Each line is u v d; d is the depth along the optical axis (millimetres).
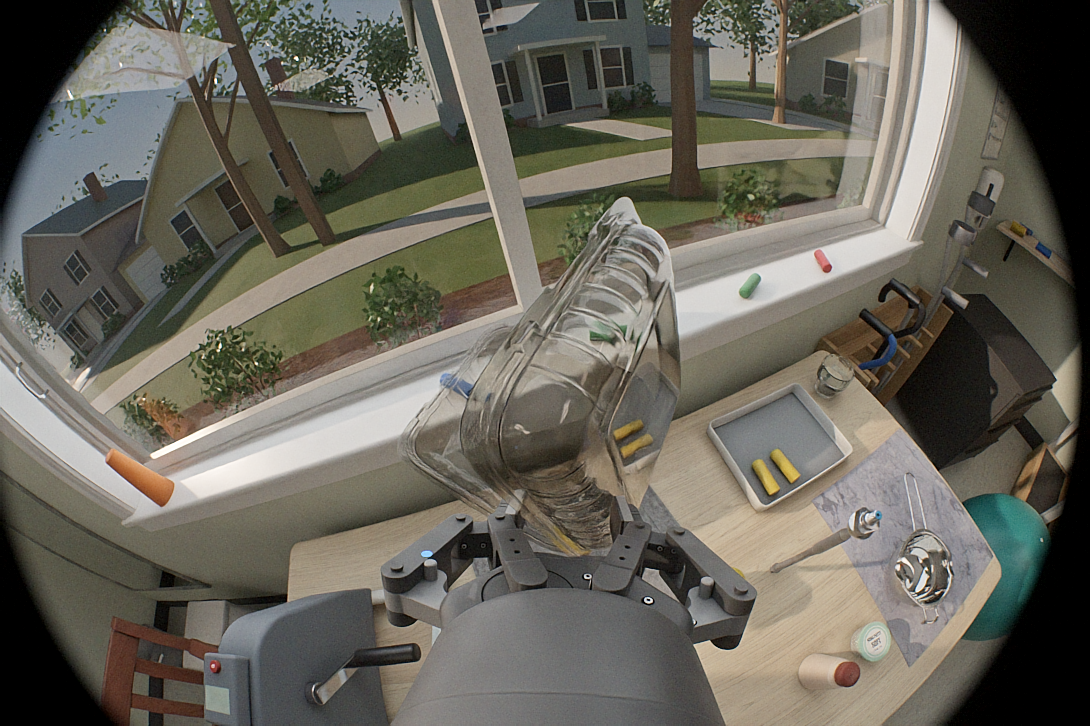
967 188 527
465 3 249
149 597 991
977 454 776
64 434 337
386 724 336
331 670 319
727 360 700
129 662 291
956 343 762
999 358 540
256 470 519
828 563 405
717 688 334
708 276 634
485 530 148
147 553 647
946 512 348
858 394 600
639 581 103
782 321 665
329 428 557
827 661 266
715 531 513
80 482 358
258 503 569
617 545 119
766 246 665
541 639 51
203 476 533
